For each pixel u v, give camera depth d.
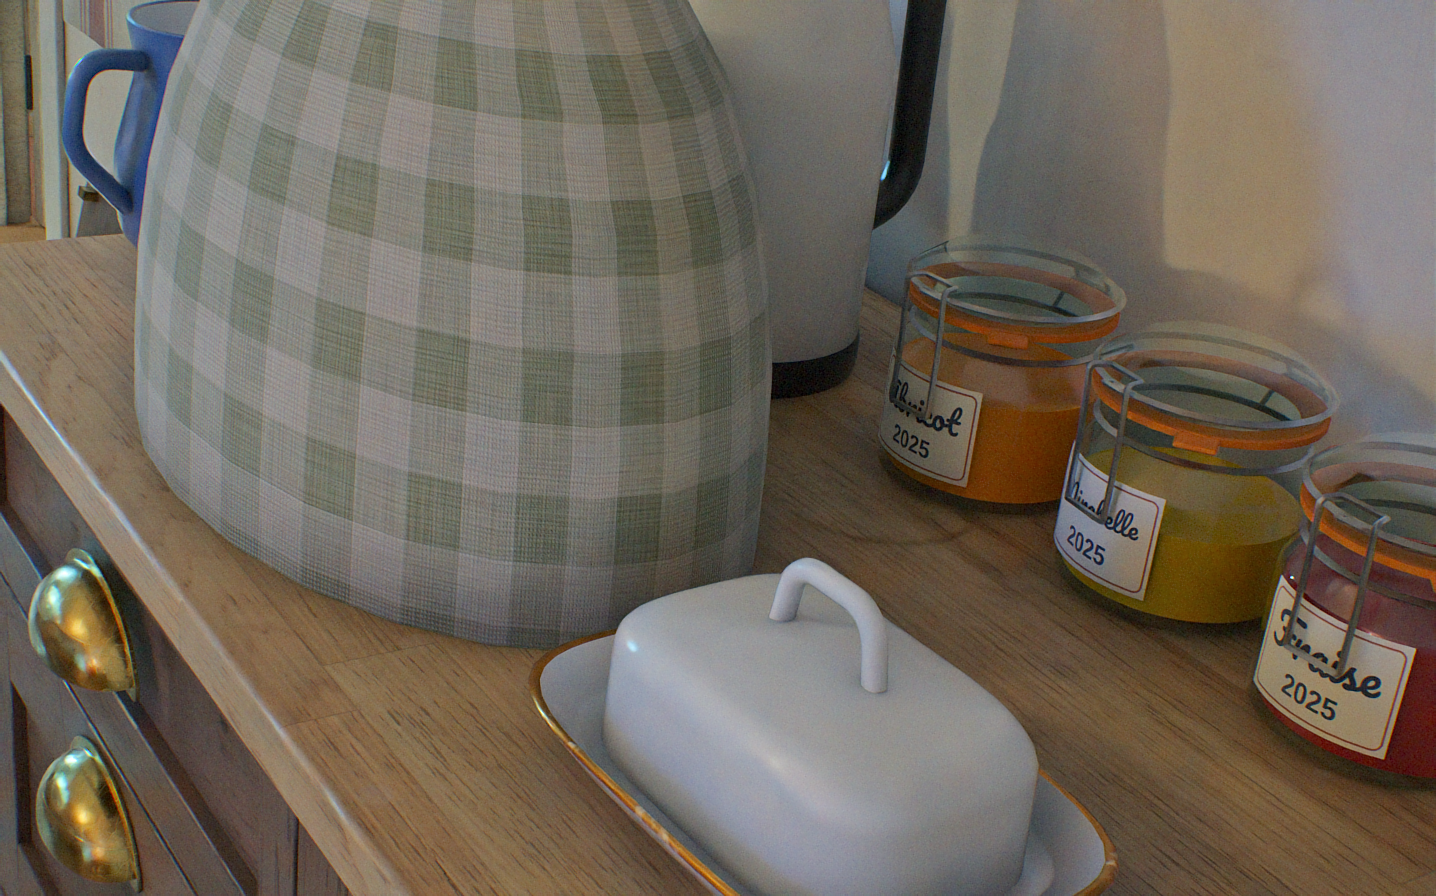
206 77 0.716
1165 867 0.603
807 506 0.810
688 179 0.659
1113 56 0.923
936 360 0.797
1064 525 0.765
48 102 2.412
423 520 0.668
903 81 0.965
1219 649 0.736
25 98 3.293
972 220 1.024
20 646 0.993
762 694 0.562
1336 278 0.833
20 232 3.327
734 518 0.704
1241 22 0.857
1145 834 0.618
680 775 0.575
